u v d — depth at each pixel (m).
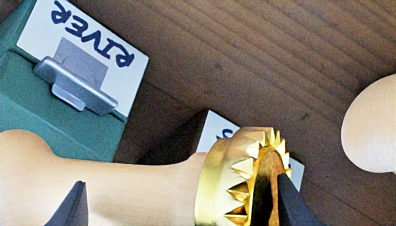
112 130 0.383
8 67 0.364
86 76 0.382
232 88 0.413
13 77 0.364
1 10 0.412
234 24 0.378
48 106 0.369
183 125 0.446
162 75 0.419
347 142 0.364
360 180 0.443
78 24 0.391
